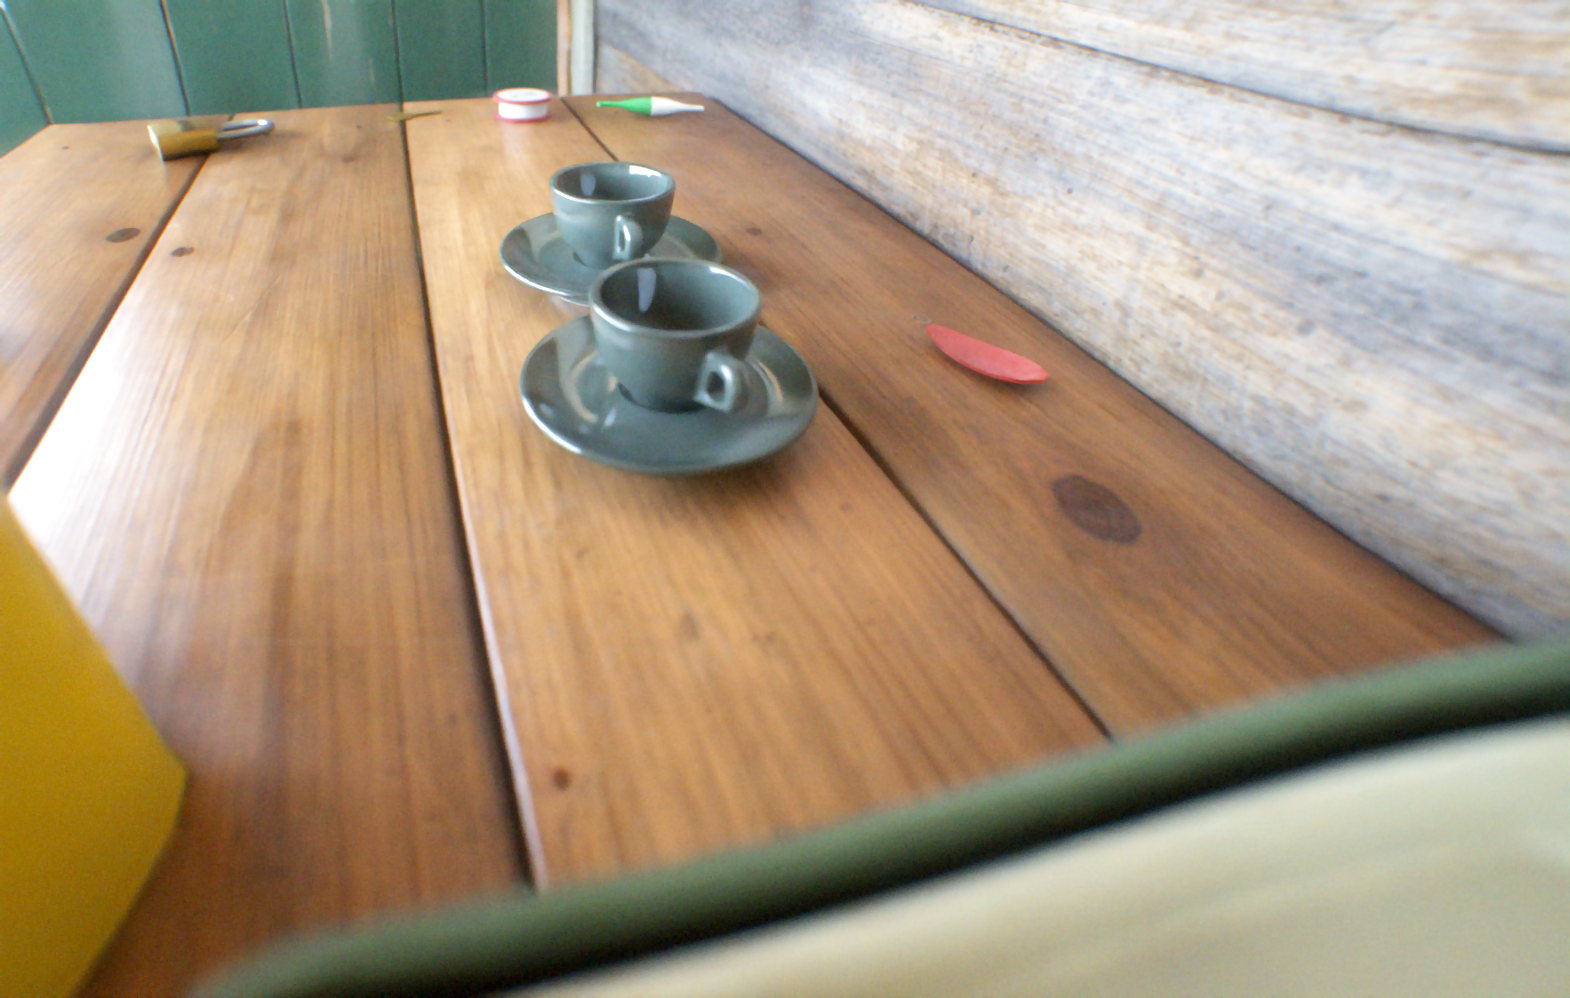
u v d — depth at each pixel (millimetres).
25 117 864
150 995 136
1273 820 86
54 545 228
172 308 362
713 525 259
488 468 277
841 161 605
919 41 497
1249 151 300
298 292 384
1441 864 112
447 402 311
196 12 936
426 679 200
